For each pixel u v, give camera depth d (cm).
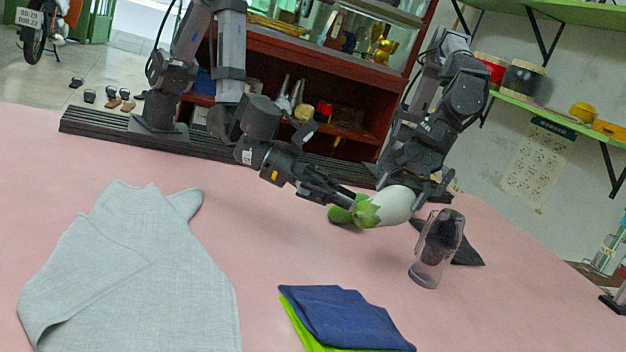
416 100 121.1
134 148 99.4
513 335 77.2
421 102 121.0
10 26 519.8
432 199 133.3
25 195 69.1
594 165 186.0
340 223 96.1
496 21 256.2
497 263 105.1
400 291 79.0
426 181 83.0
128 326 51.5
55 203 69.8
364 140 250.6
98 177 82.0
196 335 53.7
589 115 176.1
